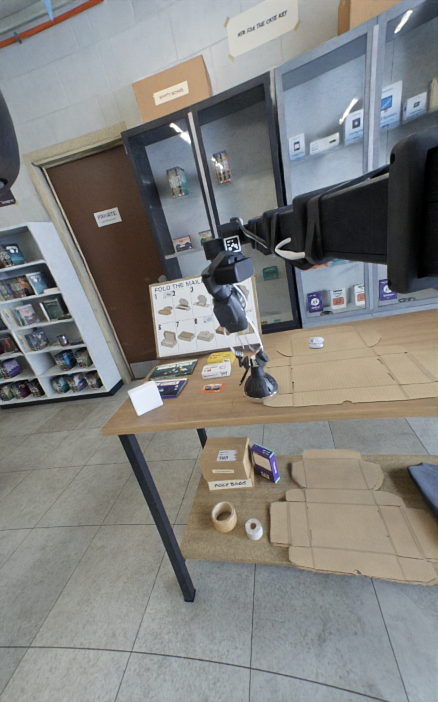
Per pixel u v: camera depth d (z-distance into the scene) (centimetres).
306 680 91.1
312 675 91.6
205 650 100.8
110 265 261.9
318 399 71.7
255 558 102.4
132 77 199.7
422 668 89.6
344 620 99.5
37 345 275.2
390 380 72.6
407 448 152.0
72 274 257.8
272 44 181.6
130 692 98.1
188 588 110.1
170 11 185.2
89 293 267.2
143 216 239.2
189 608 111.1
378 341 92.7
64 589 129.4
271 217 35.3
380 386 71.3
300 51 180.5
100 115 211.2
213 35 185.0
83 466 197.8
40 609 125.7
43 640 116.3
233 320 61.9
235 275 54.3
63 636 115.3
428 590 102.6
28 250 261.0
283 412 70.5
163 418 80.4
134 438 88.6
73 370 278.5
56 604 125.3
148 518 148.1
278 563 100.3
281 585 110.4
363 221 16.2
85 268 268.8
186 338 116.6
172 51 191.1
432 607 99.1
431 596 101.3
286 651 96.4
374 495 112.6
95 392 282.4
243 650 98.6
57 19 195.7
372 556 95.5
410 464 122.6
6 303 269.5
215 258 56.3
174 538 104.3
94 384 283.6
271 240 34.8
